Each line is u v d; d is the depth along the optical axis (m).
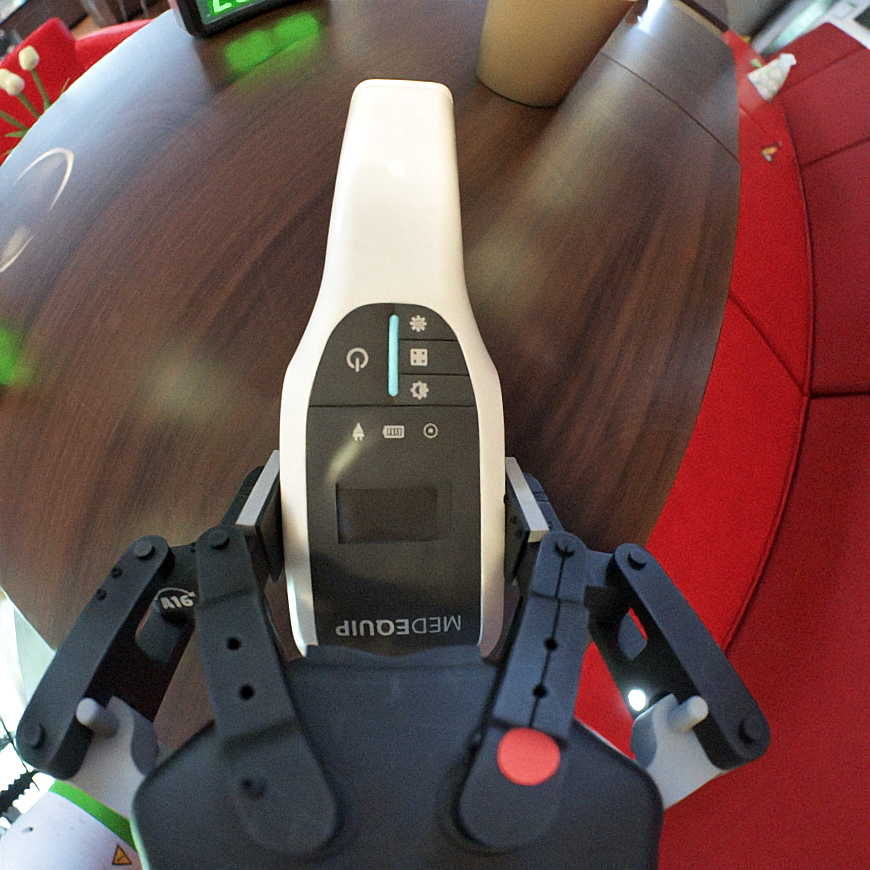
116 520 0.126
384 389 0.092
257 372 0.141
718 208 0.193
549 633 0.053
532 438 0.157
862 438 0.448
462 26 0.169
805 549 0.501
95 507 0.124
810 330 0.680
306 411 0.089
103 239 0.127
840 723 0.228
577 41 0.110
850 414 0.496
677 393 0.172
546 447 0.158
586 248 0.168
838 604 0.368
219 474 0.136
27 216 0.113
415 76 0.159
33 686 0.167
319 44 0.151
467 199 0.159
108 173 0.127
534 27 0.106
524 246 0.162
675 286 0.177
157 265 0.134
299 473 0.088
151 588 0.055
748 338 0.610
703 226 0.187
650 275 0.174
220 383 0.138
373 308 0.090
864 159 0.426
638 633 0.076
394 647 0.089
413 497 0.094
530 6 0.093
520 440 0.156
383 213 0.091
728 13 1.386
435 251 0.093
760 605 0.542
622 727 0.522
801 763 0.244
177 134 0.135
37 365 0.119
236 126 0.141
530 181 0.165
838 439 0.514
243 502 0.088
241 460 0.138
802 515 0.545
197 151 0.137
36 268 0.117
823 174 0.651
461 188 0.159
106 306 0.128
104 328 0.128
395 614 0.090
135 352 0.131
